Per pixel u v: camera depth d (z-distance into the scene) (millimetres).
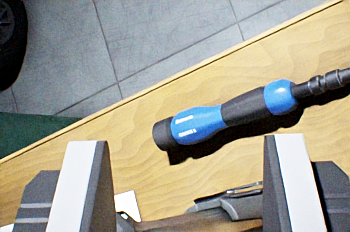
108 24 1552
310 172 121
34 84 1682
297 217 111
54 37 1642
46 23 1655
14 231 118
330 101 463
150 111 544
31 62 1686
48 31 1652
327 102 465
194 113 497
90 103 1587
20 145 1391
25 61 1697
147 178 547
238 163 503
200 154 520
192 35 1434
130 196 555
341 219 117
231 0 1382
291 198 115
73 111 1616
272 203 122
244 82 499
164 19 1470
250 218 405
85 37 1590
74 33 1607
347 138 457
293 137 131
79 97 1604
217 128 494
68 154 130
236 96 488
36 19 1673
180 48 1451
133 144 554
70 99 1620
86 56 1589
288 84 465
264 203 139
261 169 493
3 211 639
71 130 589
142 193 551
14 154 629
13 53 1639
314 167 130
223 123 491
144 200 550
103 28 1560
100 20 1564
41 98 1670
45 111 1664
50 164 604
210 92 514
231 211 399
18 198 627
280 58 483
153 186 545
